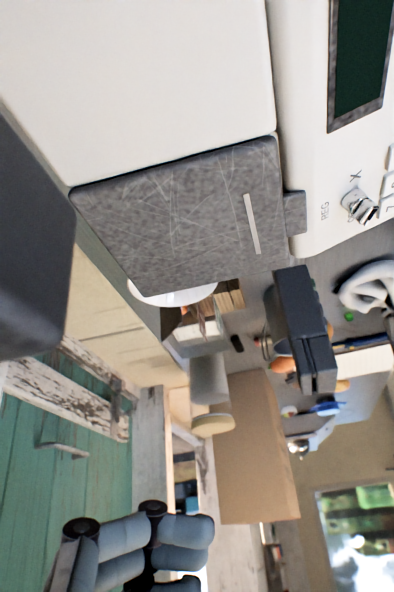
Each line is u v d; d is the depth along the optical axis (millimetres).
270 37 190
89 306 729
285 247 316
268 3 177
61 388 740
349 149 254
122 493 926
